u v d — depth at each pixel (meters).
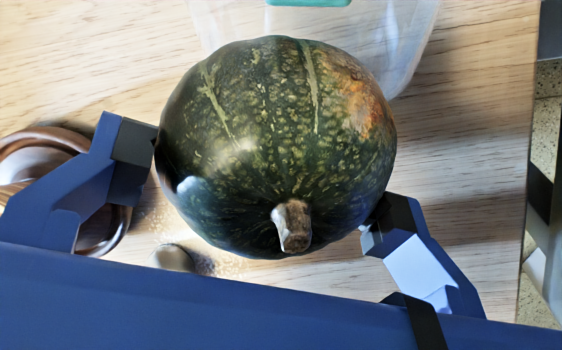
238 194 0.108
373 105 0.112
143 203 0.328
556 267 0.329
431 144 0.292
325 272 0.347
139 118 0.297
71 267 0.072
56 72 0.286
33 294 0.066
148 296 0.074
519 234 0.319
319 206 0.117
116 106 0.295
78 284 0.070
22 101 0.297
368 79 0.116
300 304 0.088
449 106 0.280
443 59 0.267
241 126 0.101
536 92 1.140
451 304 0.119
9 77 0.290
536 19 0.253
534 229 0.393
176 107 0.110
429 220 0.319
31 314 0.064
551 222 0.329
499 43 0.260
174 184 0.112
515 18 0.253
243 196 0.109
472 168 0.298
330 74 0.107
